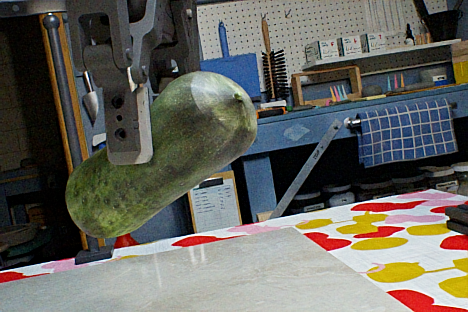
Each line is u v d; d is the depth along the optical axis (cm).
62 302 73.5
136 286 75.3
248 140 28.9
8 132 524.2
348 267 68.5
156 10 28.7
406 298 56.1
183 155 28.2
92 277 83.9
